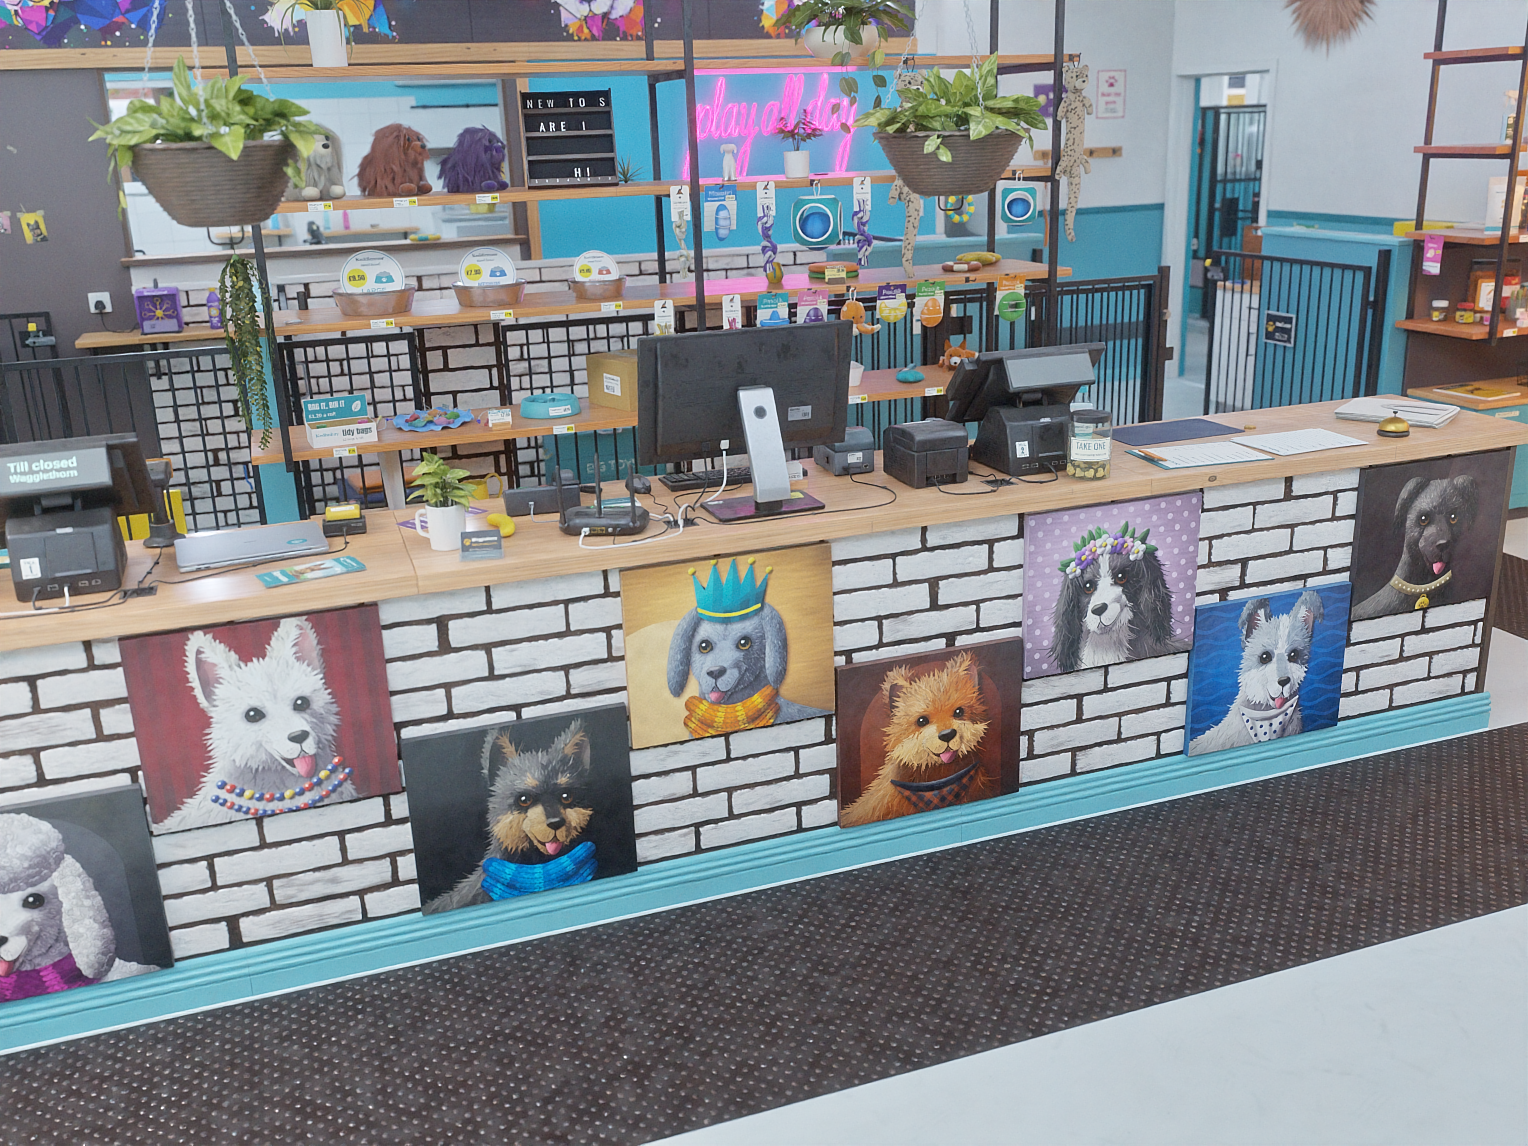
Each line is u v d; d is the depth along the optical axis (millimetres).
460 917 3200
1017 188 4799
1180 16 9176
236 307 4035
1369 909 3273
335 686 2942
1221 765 3864
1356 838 3592
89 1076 2836
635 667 3167
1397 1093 2664
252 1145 2625
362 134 9666
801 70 4774
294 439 4485
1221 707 3802
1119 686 3697
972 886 3429
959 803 3589
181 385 6641
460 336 4867
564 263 7084
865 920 3298
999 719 3557
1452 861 3467
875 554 3328
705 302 4615
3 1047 2919
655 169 4876
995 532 3424
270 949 3068
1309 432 3906
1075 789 3714
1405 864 3459
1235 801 3805
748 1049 2852
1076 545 3488
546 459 7220
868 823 3524
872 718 3425
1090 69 9131
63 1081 2824
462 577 2958
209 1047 2915
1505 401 5986
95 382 6537
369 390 6945
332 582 2889
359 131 9654
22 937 2864
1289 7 8214
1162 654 3717
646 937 3260
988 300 5466
